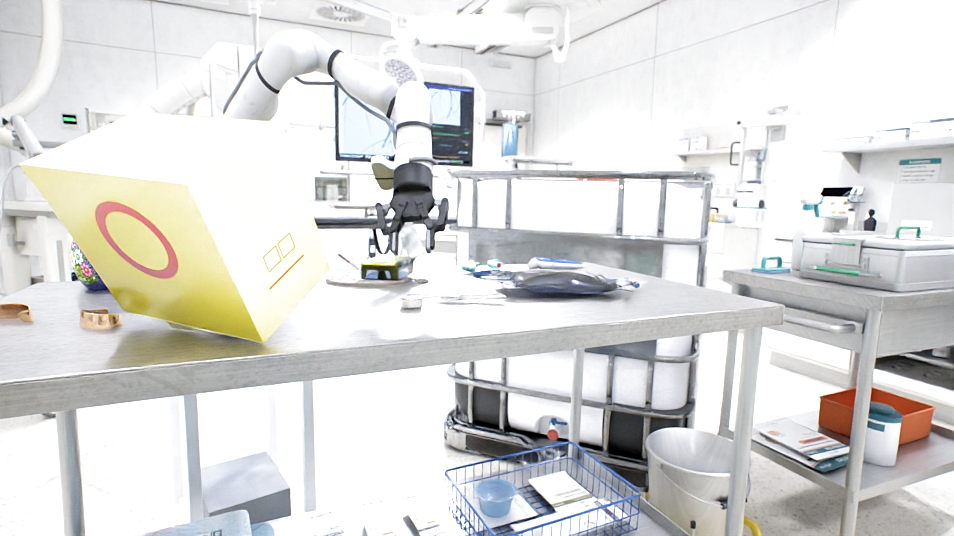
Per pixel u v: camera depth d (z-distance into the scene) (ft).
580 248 6.279
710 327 2.998
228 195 1.854
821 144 12.131
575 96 21.078
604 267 4.781
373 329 2.418
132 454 7.062
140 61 17.713
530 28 15.045
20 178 16.858
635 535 4.075
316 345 2.143
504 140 18.479
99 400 1.797
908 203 9.341
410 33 15.320
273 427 5.740
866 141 10.695
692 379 6.449
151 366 1.848
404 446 7.477
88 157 1.924
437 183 22.722
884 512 6.206
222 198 1.831
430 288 3.502
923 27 10.313
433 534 3.906
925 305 4.671
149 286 2.160
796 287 5.071
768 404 9.364
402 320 2.604
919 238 5.329
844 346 4.883
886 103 10.898
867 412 4.639
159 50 17.890
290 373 2.052
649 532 4.116
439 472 6.801
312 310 2.769
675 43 16.090
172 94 12.193
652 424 6.310
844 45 11.605
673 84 16.232
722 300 3.337
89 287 3.150
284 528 4.049
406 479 6.611
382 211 3.128
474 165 23.332
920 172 10.391
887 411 5.387
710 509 4.752
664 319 2.840
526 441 6.999
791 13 12.679
